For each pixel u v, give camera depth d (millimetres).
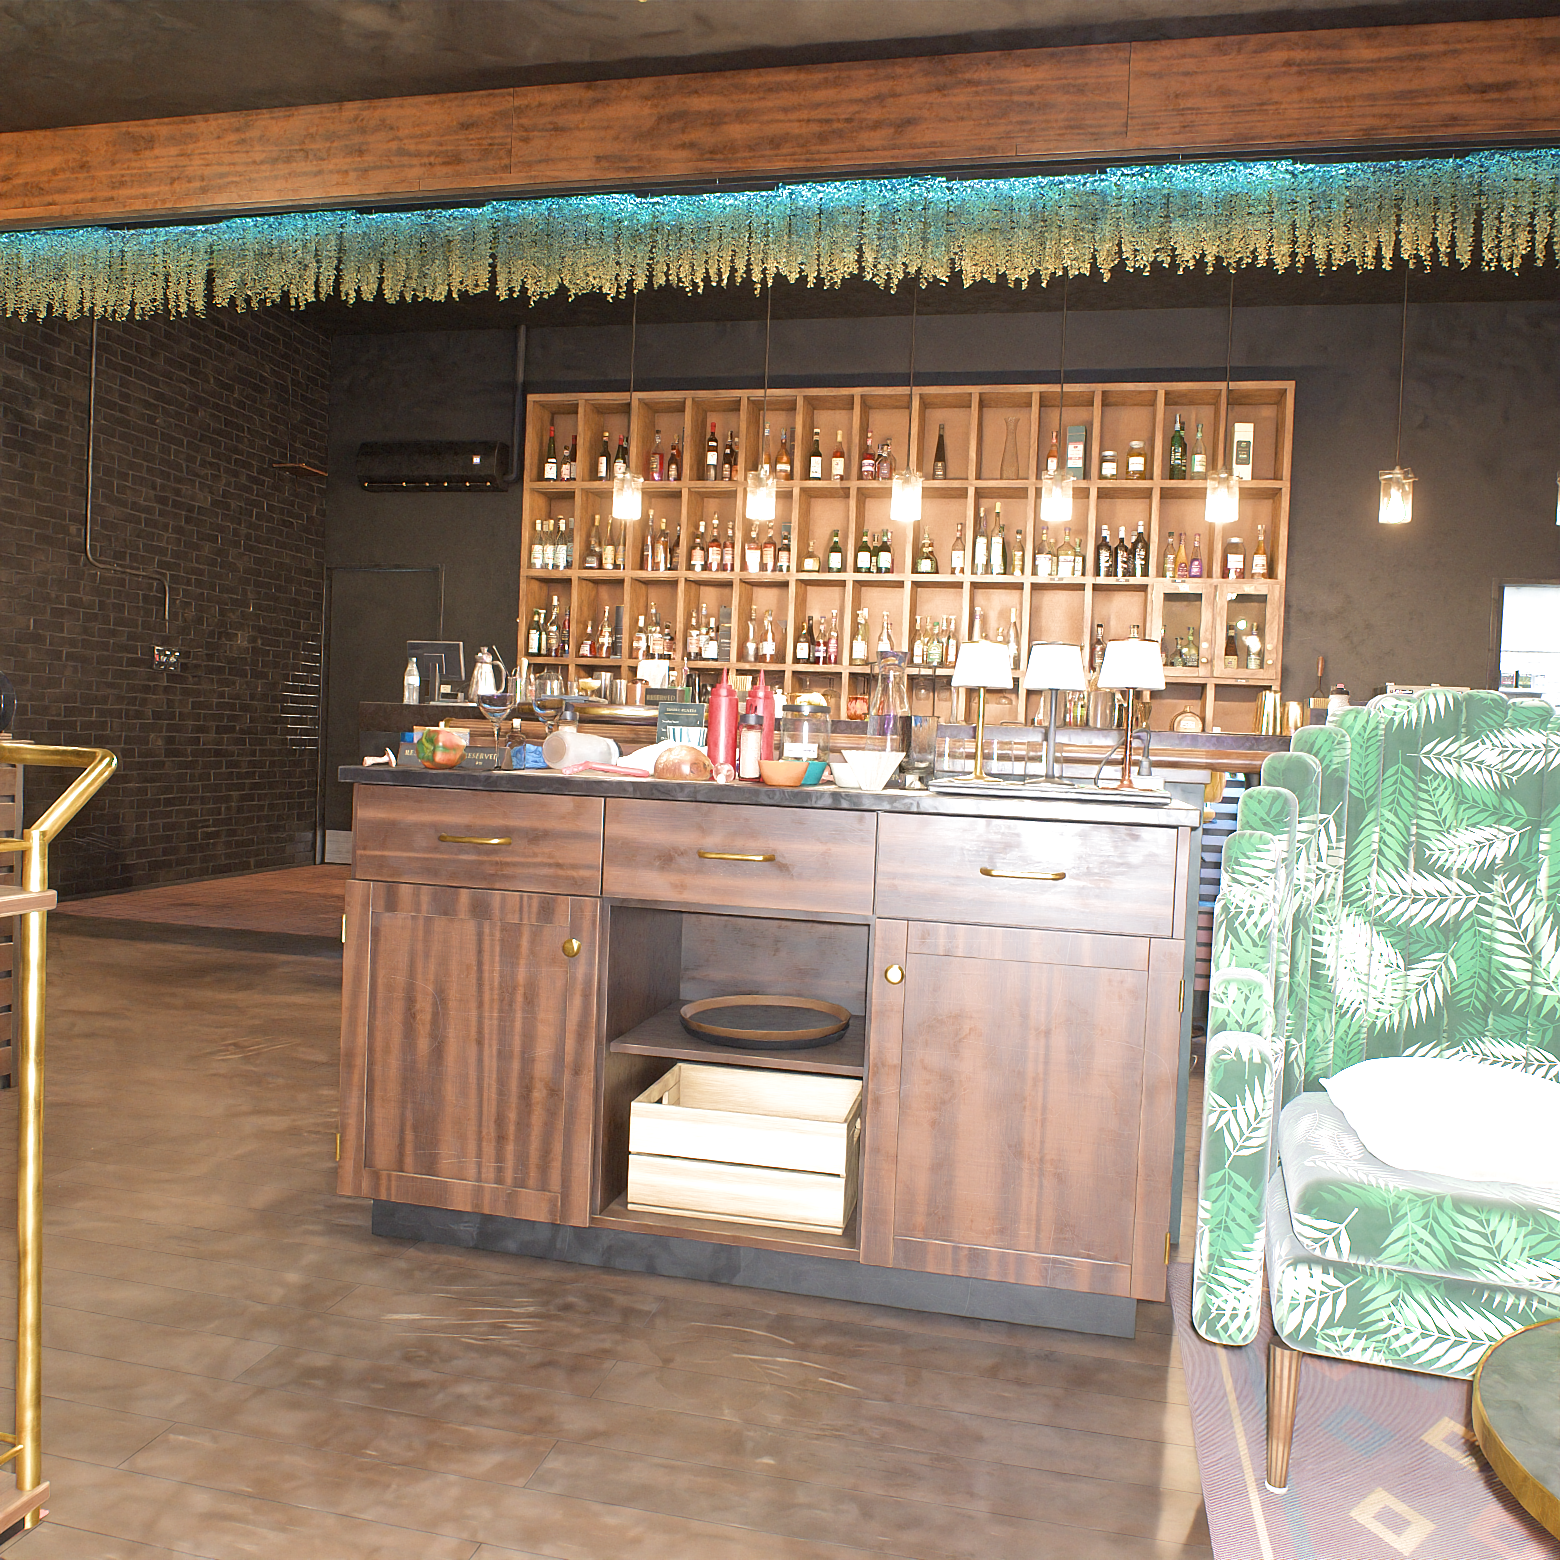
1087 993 2048
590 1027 2229
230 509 7526
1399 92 4369
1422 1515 1616
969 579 7193
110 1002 4221
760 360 7815
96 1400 1763
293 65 4958
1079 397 7171
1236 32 4462
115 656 6670
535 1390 1853
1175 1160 2515
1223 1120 1628
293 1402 1787
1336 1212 1581
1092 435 7161
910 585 7269
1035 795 2102
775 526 7773
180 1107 3121
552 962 2248
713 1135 2257
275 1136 2938
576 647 7739
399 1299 2129
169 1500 1544
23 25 4715
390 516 8383
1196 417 7225
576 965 2232
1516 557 6919
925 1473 1682
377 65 4939
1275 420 7132
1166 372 7297
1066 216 4677
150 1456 1635
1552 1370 1131
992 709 7514
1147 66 4549
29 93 5243
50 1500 1530
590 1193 2244
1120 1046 2039
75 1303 2053
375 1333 2005
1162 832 2011
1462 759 2026
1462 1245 1534
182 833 7253
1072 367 7411
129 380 6662
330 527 8481
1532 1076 1782
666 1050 2252
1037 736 4807
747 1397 1860
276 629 8026
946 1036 2099
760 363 7816
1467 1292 1558
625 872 2208
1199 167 4581
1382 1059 1866
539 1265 2293
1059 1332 2112
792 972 2626
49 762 1338
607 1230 2295
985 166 4671
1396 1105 1678
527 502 7765
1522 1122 1608
